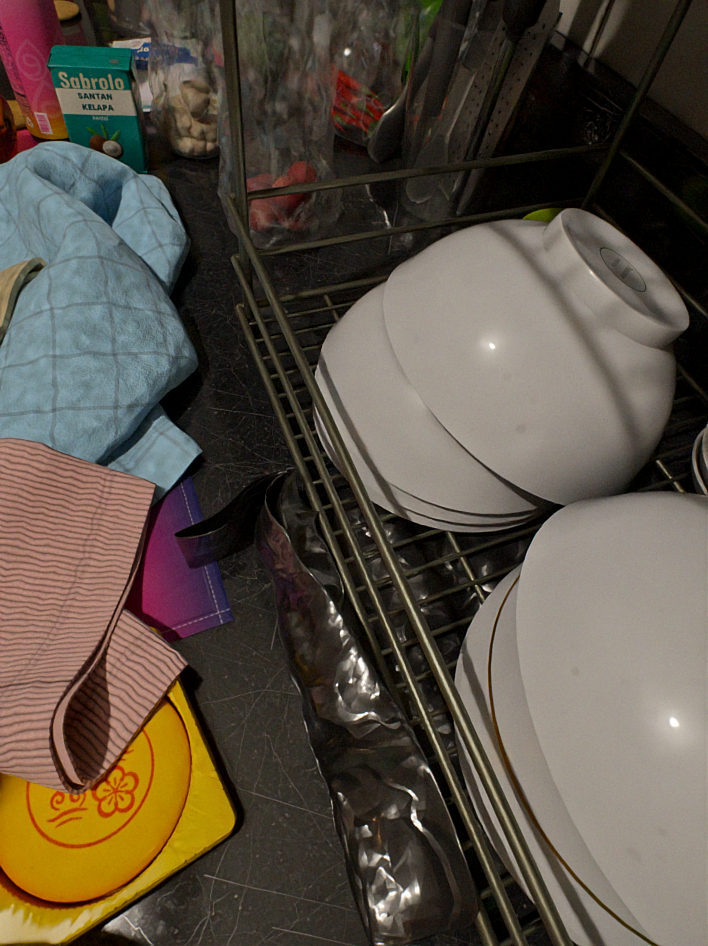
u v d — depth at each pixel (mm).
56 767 209
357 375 292
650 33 393
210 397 366
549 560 214
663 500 220
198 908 223
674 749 157
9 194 409
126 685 244
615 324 249
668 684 163
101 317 319
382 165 539
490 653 229
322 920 224
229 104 272
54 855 213
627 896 160
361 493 217
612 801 163
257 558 307
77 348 309
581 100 436
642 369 256
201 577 297
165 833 222
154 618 284
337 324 335
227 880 228
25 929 201
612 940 189
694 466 306
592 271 245
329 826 241
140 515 304
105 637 255
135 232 404
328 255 456
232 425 355
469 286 262
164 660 252
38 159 366
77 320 313
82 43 631
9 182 406
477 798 225
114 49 444
